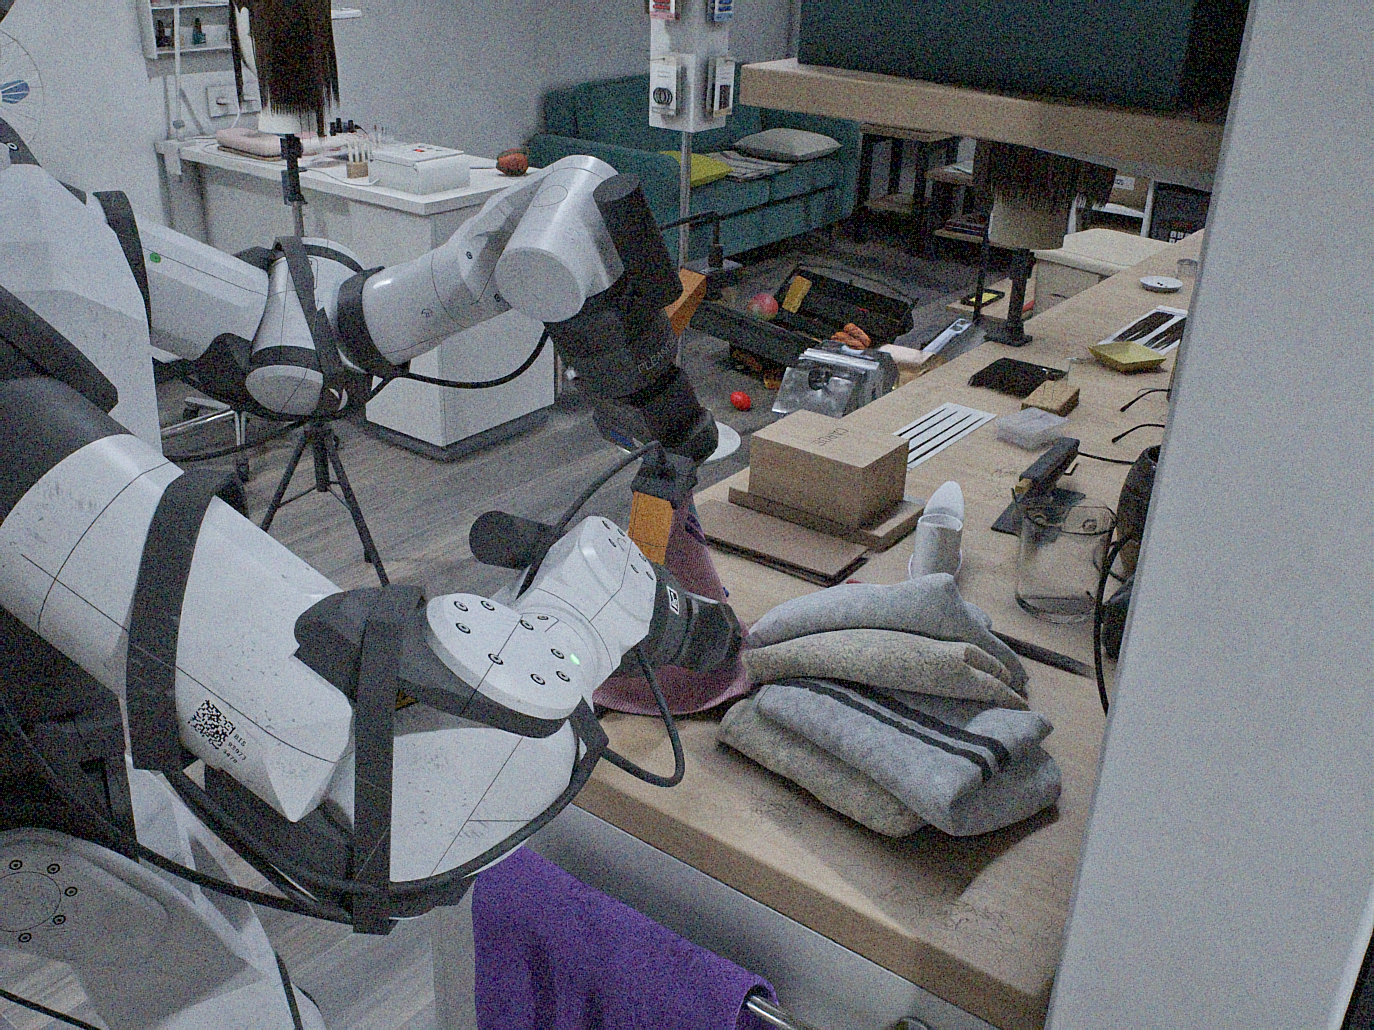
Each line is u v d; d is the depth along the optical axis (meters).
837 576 1.362
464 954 1.261
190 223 4.247
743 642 1.176
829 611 1.142
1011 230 2.003
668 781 0.685
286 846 0.539
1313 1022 0.706
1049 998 0.857
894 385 3.213
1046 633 1.279
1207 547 0.655
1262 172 0.583
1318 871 0.676
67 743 0.844
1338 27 0.547
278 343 1.028
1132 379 1.961
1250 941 0.713
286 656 0.524
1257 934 0.709
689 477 0.941
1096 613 1.071
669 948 0.984
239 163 3.873
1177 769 0.705
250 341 1.039
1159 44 0.642
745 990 0.947
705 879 1.013
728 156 5.797
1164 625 0.682
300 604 0.539
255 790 0.532
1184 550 0.662
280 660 0.523
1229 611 0.659
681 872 1.027
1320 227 0.576
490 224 0.994
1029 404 1.793
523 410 4.024
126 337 0.723
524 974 1.082
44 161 3.842
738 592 1.333
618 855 1.068
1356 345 0.583
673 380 1.023
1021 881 0.957
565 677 0.575
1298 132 0.569
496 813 0.573
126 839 0.631
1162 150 0.634
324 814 0.550
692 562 1.122
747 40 6.382
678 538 1.113
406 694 0.550
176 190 4.175
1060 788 1.031
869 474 1.415
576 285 0.906
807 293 4.752
